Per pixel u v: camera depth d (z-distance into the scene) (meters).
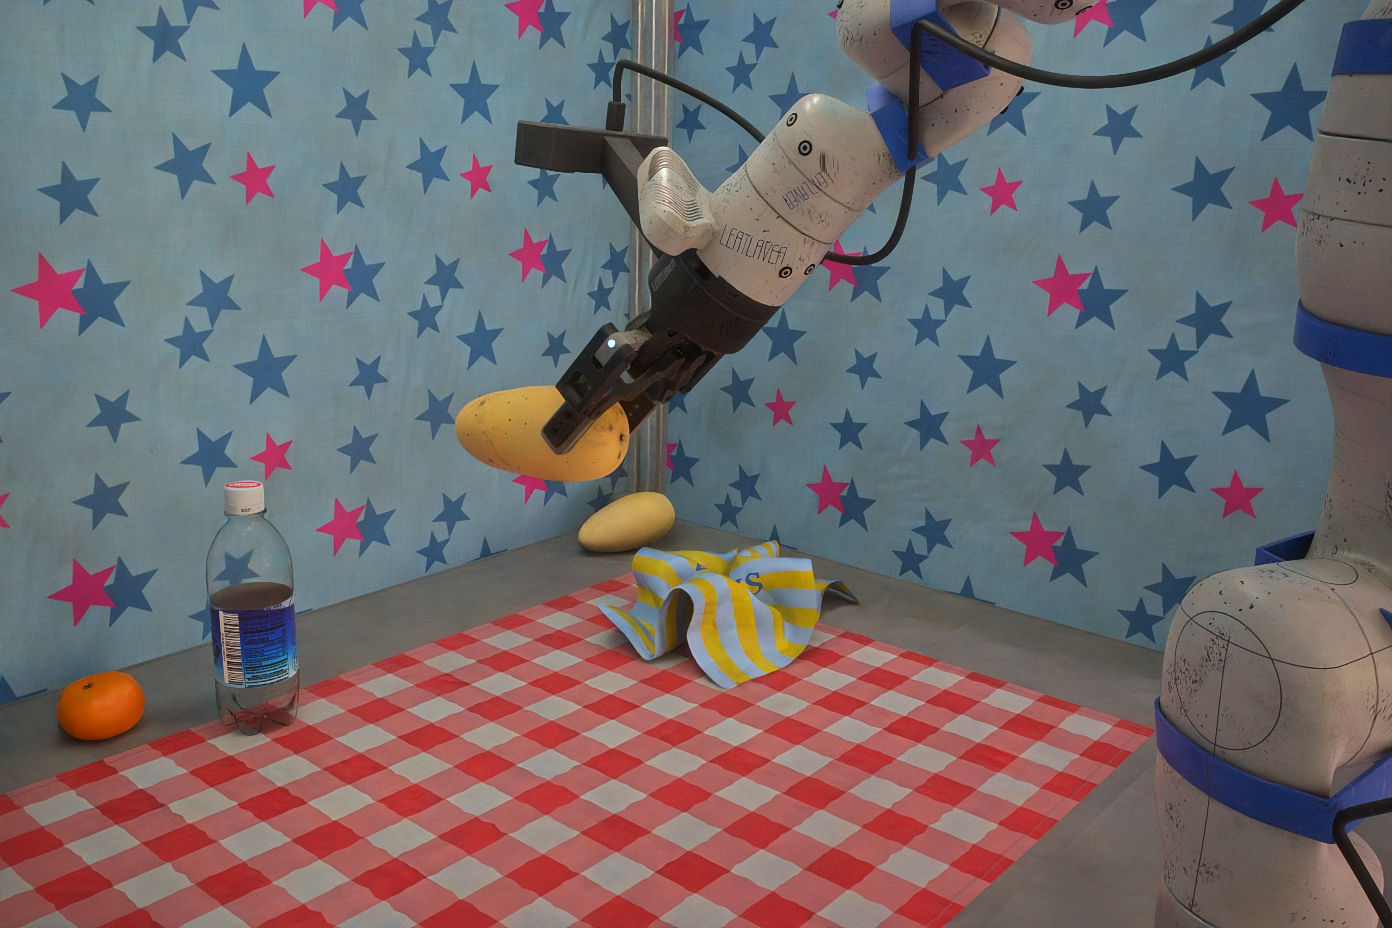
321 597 1.387
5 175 1.061
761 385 1.609
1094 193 1.280
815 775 1.046
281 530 1.332
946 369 1.429
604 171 0.770
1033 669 1.269
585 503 1.687
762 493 1.640
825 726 1.134
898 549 1.517
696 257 0.721
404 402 1.425
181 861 0.903
